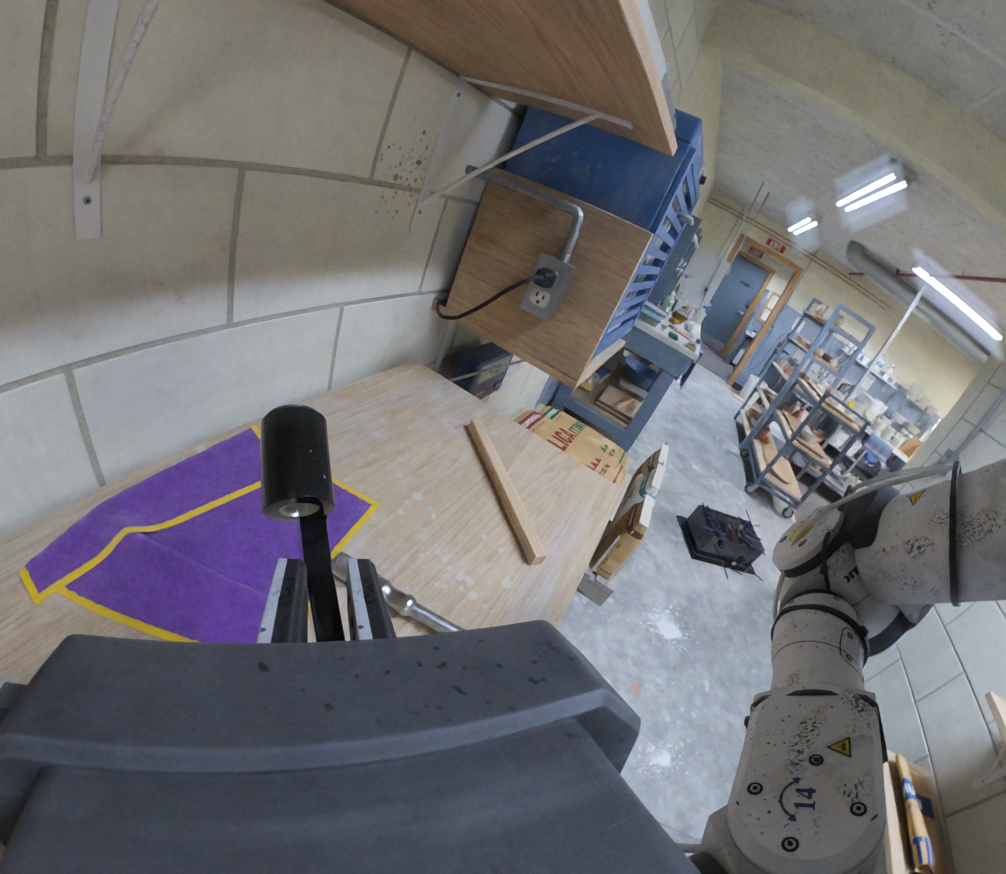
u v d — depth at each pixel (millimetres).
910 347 4374
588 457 1571
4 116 122
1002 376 1058
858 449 5218
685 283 3765
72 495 321
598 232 632
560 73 353
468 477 620
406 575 440
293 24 267
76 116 168
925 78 829
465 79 499
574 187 655
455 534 518
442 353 992
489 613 440
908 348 4394
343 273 563
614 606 1590
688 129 535
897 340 4443
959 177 941
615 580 1553
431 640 67
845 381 4997
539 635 74
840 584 259
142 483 361
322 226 477
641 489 1627
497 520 568
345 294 593
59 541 263
